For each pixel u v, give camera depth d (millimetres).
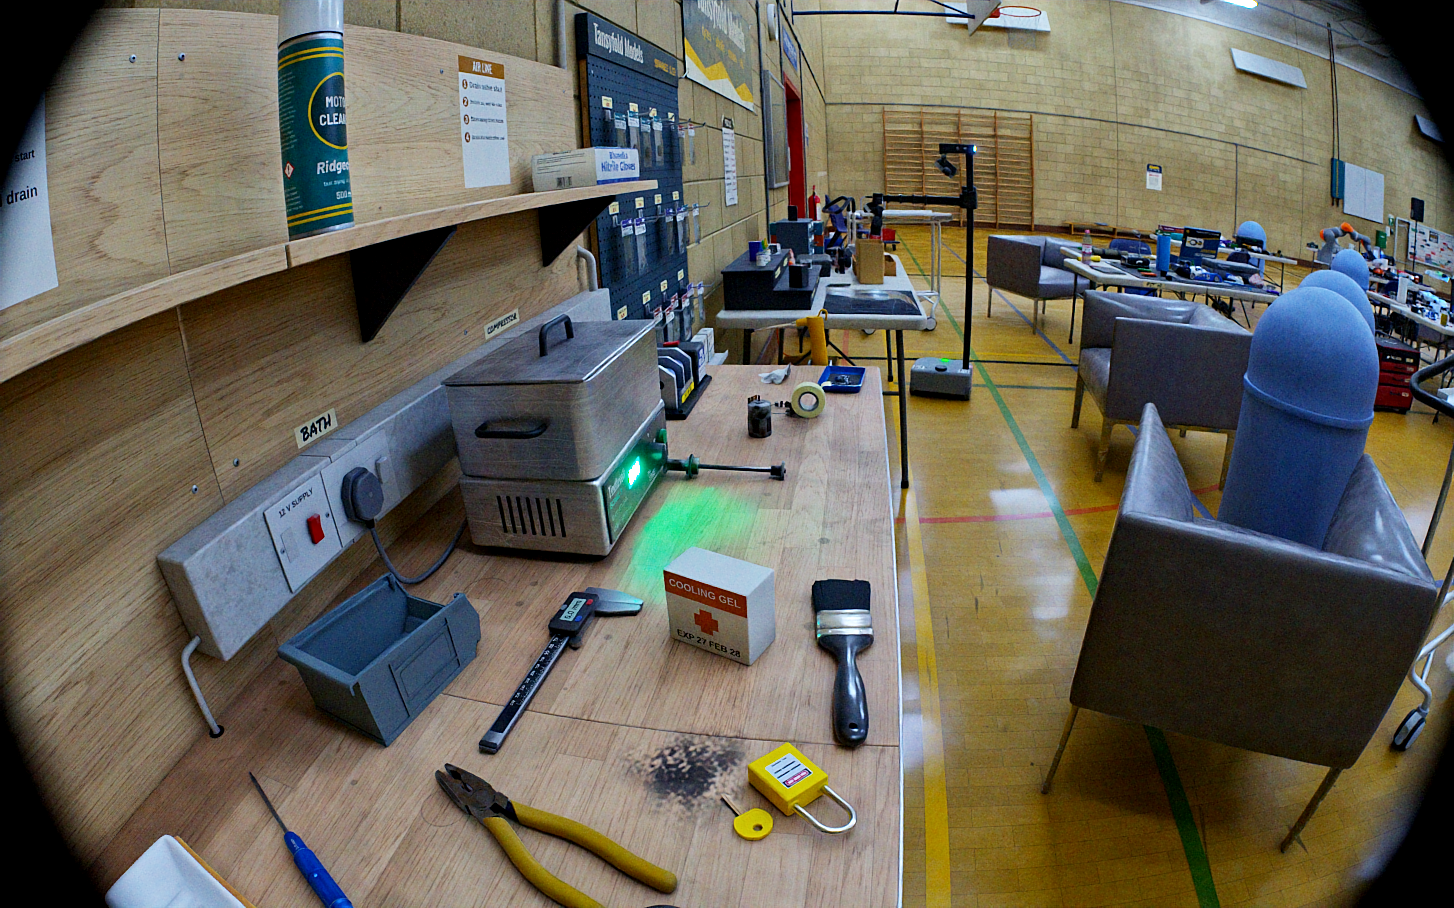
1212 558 942
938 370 3723
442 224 605
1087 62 12372
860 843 397
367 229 494
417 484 774
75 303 331
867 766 462
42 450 308
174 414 452
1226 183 12636
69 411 335
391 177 741
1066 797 1289
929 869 1178
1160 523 997
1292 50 10632
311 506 582
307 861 344
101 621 359
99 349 362
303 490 570
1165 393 2466
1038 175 13716
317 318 642
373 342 745
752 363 3887
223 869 330
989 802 1320
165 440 442
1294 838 928
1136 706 1098
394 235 532
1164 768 1293
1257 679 922
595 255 1482
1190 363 2383
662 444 858
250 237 526
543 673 564
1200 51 11482
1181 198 13099
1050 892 1065
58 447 325
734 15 3049
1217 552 935
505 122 1007
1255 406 1542
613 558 753
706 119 2562
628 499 787
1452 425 3009
